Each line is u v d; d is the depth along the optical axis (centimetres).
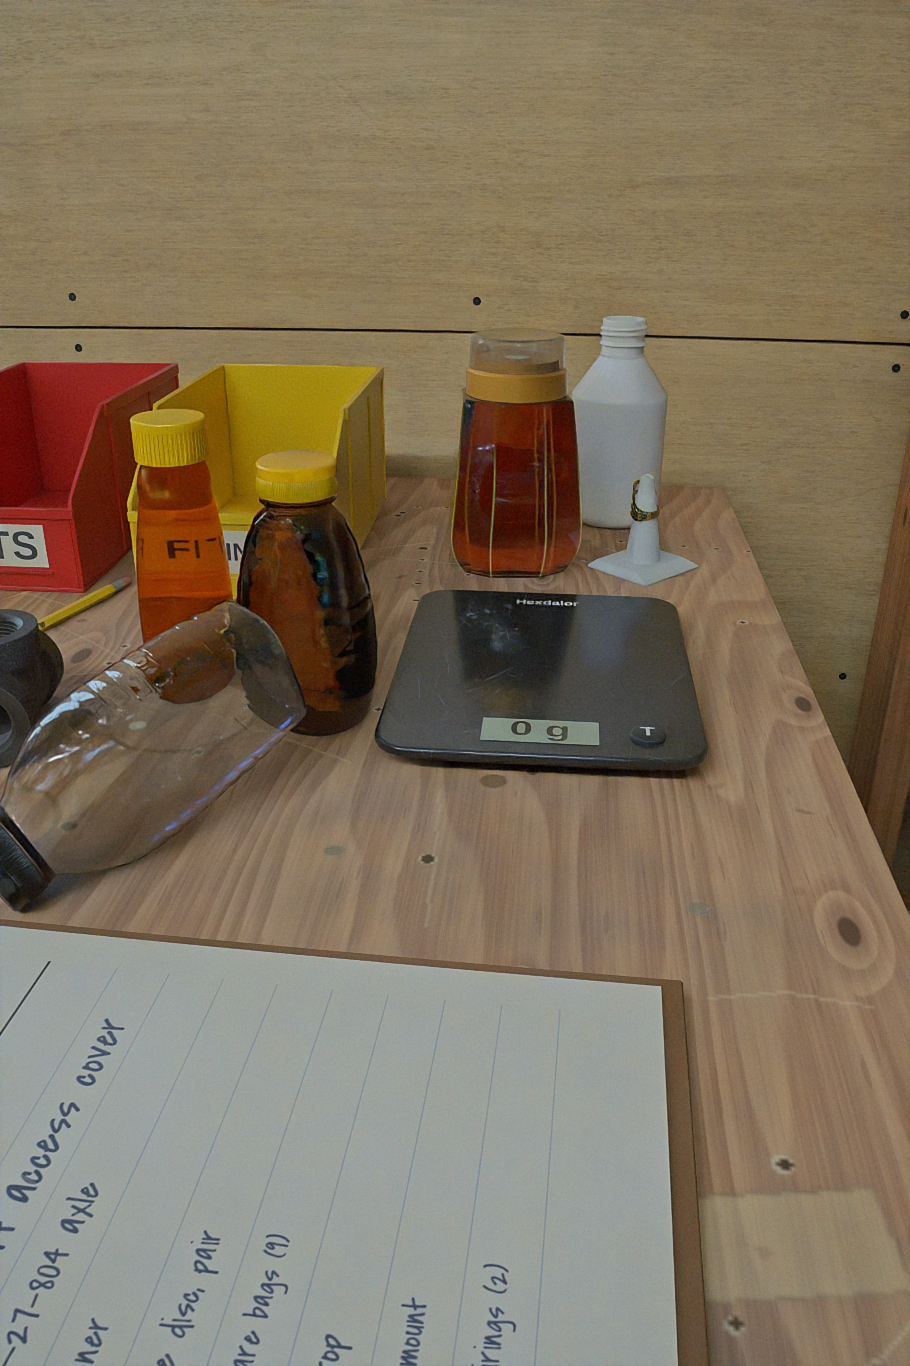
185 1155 33.5
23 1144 33.7
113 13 96.5
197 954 41.9
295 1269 30.0
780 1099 36.8
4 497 92.7
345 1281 29.7
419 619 69.4
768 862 49.1
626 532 90.9
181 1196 32.1
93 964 41.3
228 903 46.2
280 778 55.4
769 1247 31.7
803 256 100.6
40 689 58.2
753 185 98.3
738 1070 37.9
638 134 97.3
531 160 99.1
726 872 48.4
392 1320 28.7
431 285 104.7
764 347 104.5
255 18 95.8
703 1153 34.8
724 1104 36.6
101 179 102.9
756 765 56.8
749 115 95.8
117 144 101.4
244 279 106.0
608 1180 32.8
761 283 102.0
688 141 97.2
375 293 105.5
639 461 88.4
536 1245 30.8
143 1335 28.2
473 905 46.3
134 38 97.3
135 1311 28.8
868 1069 37.9
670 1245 30.8
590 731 56.2
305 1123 34.7
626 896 46.9
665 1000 40.1
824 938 44.4
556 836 50.9
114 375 94.7
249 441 96.3
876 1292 30.3
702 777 55.7
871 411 106.2
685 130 96.9
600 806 53.3
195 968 41.2
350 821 51.9
